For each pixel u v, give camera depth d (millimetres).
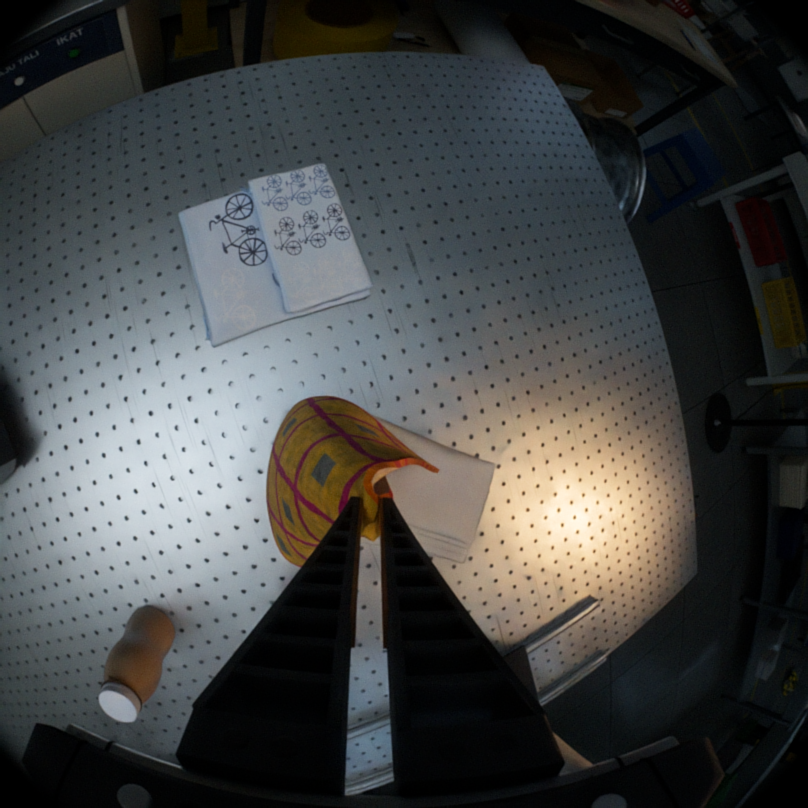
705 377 1795
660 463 647
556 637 544
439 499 470
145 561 400
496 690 69
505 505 542
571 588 577
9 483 341
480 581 528
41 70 364
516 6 661
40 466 360
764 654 1886
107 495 390
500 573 538
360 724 459
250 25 571
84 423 384
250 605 436
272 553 449
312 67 478
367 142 501
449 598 99
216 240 430
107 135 384
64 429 374
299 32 810
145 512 414
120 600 384
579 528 582
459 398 532
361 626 476
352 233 475
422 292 516
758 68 3209
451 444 520
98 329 392
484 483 505
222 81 436
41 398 364
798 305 1669
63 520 367
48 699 316
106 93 564
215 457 434
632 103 1276
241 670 66
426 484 463
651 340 648
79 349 383
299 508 241
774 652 1823
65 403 376
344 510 157
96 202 386
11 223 339
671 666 1736
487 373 539
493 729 54
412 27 1112
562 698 1464
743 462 1941
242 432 445
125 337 404
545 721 55
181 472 421
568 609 576
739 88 2859
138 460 405
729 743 1929
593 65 1235
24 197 343
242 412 446
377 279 499
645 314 646
